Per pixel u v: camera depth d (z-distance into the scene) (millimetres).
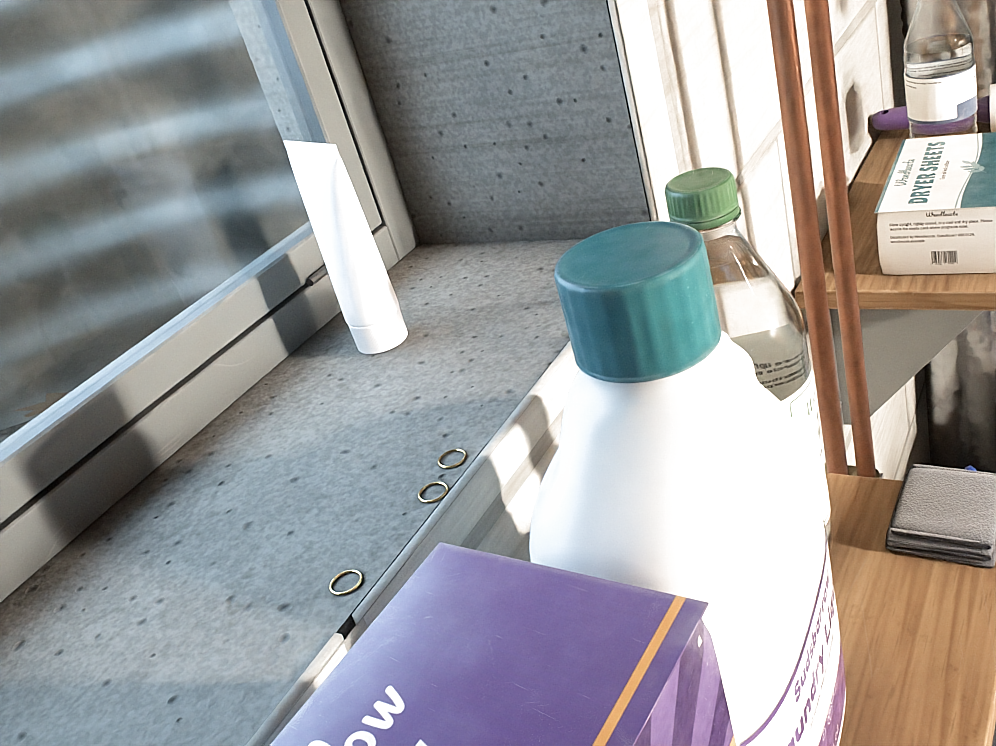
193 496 526
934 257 844
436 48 657
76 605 469
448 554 324
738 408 376
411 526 452
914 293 840
